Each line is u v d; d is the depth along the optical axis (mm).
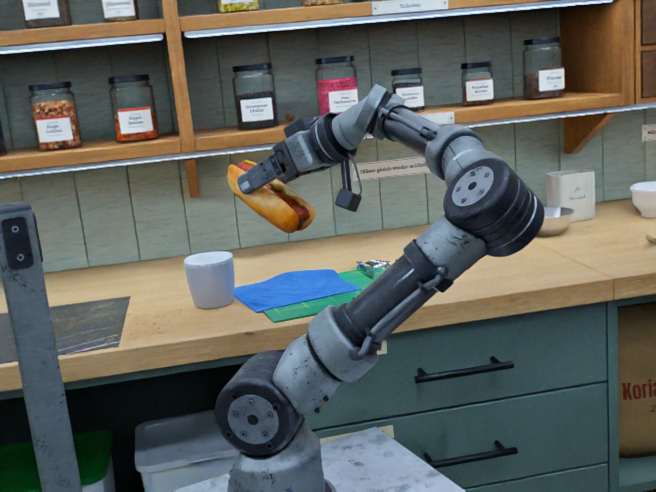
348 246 1724
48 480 691
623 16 1572
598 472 1408
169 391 1837
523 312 1293
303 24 1468
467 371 1271
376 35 1759
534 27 1821
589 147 1907
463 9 1516
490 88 1608
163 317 1326
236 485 806
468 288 1328
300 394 773
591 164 1917
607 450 1402
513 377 1337
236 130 1579
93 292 1534
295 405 776
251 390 780
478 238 735
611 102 1609
